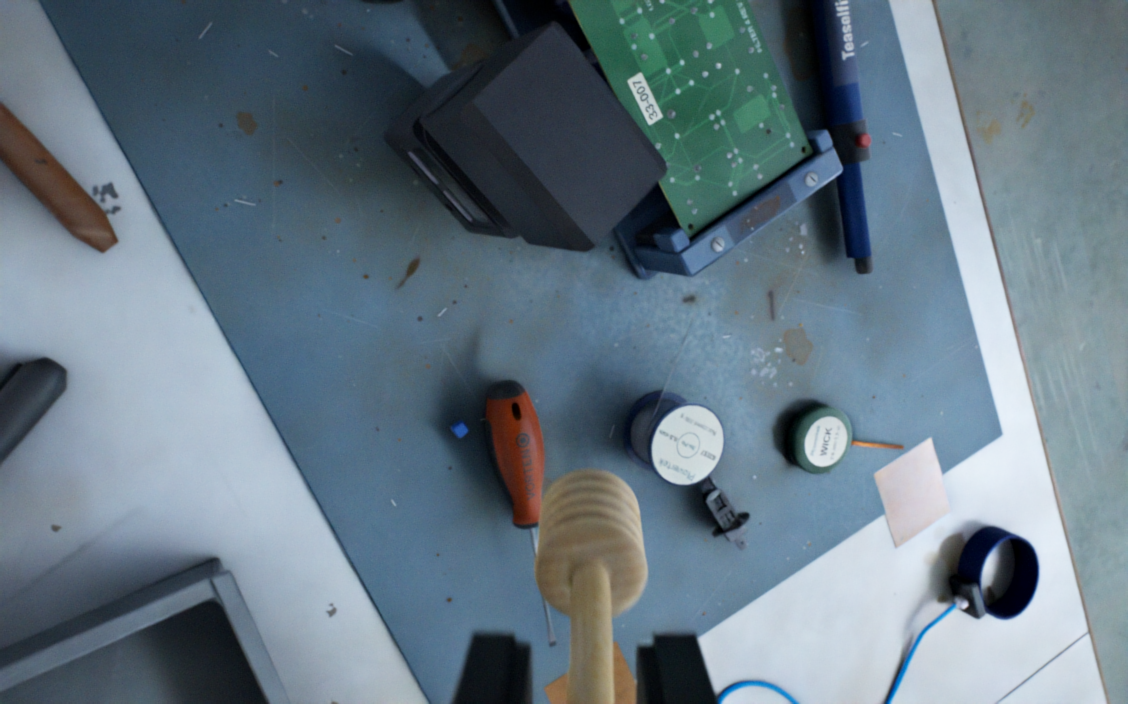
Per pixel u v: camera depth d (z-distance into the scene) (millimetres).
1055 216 1700
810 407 547
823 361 550
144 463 415
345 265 433
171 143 396
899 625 613
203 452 424
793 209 525
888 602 606
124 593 421
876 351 565
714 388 524
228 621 437
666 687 97
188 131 398
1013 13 1583
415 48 429
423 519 469
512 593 495
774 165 450
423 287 449
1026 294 1704
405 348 451
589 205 314
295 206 420
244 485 434
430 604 478
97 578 415
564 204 311
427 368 457
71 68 379
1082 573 1894
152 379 411
